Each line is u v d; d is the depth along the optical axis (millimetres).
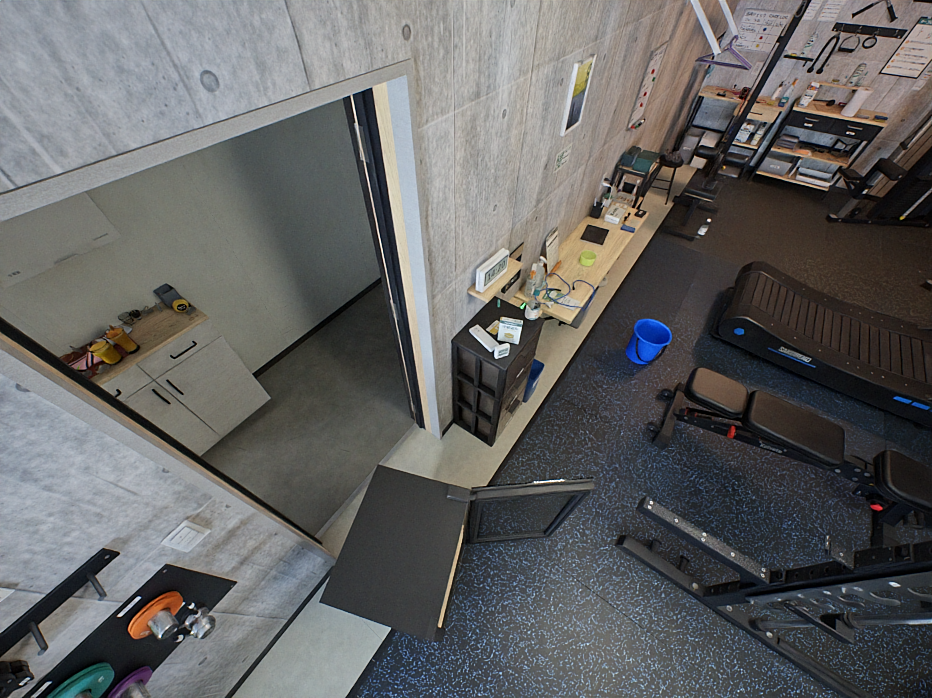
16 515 623
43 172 470
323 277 2824
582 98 1738
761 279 2919
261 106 640
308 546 1565
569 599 1875
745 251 3766
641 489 2229
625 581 1926
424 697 1642
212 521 1023
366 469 2300
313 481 2251
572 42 1432
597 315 3170
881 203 3933
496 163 1385
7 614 687
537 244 2226
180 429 2084
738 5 4062
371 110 979
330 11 661
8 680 686
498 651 1744
